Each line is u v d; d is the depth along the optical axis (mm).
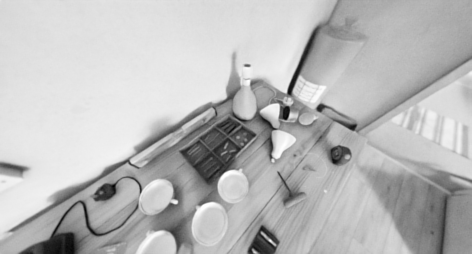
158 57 370
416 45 793
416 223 1005
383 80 986
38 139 304
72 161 382
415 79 872
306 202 424
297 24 752
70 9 230
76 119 329
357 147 545
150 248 339
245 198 428
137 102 406
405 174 1225
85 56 275
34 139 299
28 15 208
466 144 1421
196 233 339
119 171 473
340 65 902
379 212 1044
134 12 285
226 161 490
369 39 916
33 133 292
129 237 367
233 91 724
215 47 476
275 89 761
